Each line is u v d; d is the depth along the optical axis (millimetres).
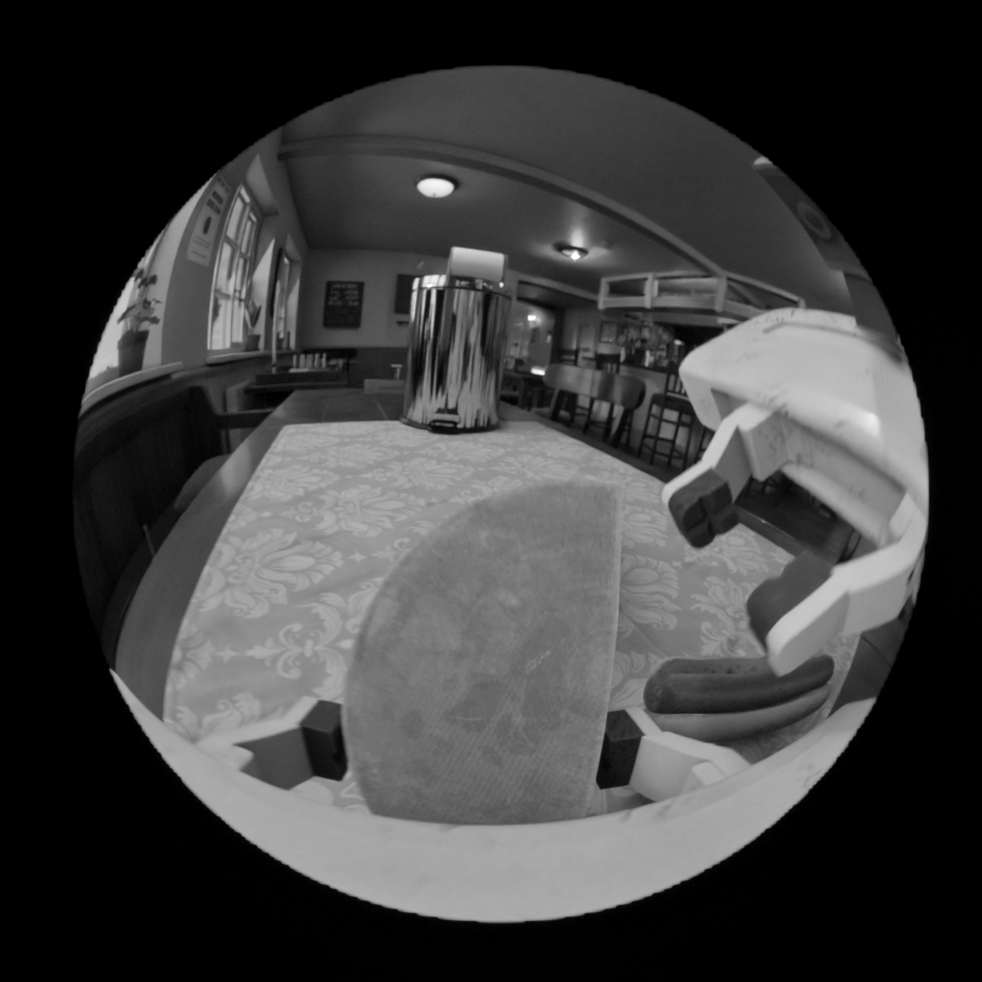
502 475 443
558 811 53
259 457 412
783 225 1266
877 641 153
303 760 58
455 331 554
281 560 221
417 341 579
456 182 1976
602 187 1805
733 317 3049
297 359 3894
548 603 88
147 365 646
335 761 61
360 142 1167
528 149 1431
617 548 100
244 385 1473
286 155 1019
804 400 67
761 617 50
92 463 307
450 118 1076
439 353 570
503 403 1073
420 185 1942
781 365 83
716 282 3188
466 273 565
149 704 77
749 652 178
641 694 154
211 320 1277
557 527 105
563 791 56
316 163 1373
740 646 184
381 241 3528
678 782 53
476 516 109
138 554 511
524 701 71
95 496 333
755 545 328
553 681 74
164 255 485
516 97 839
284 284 3135
